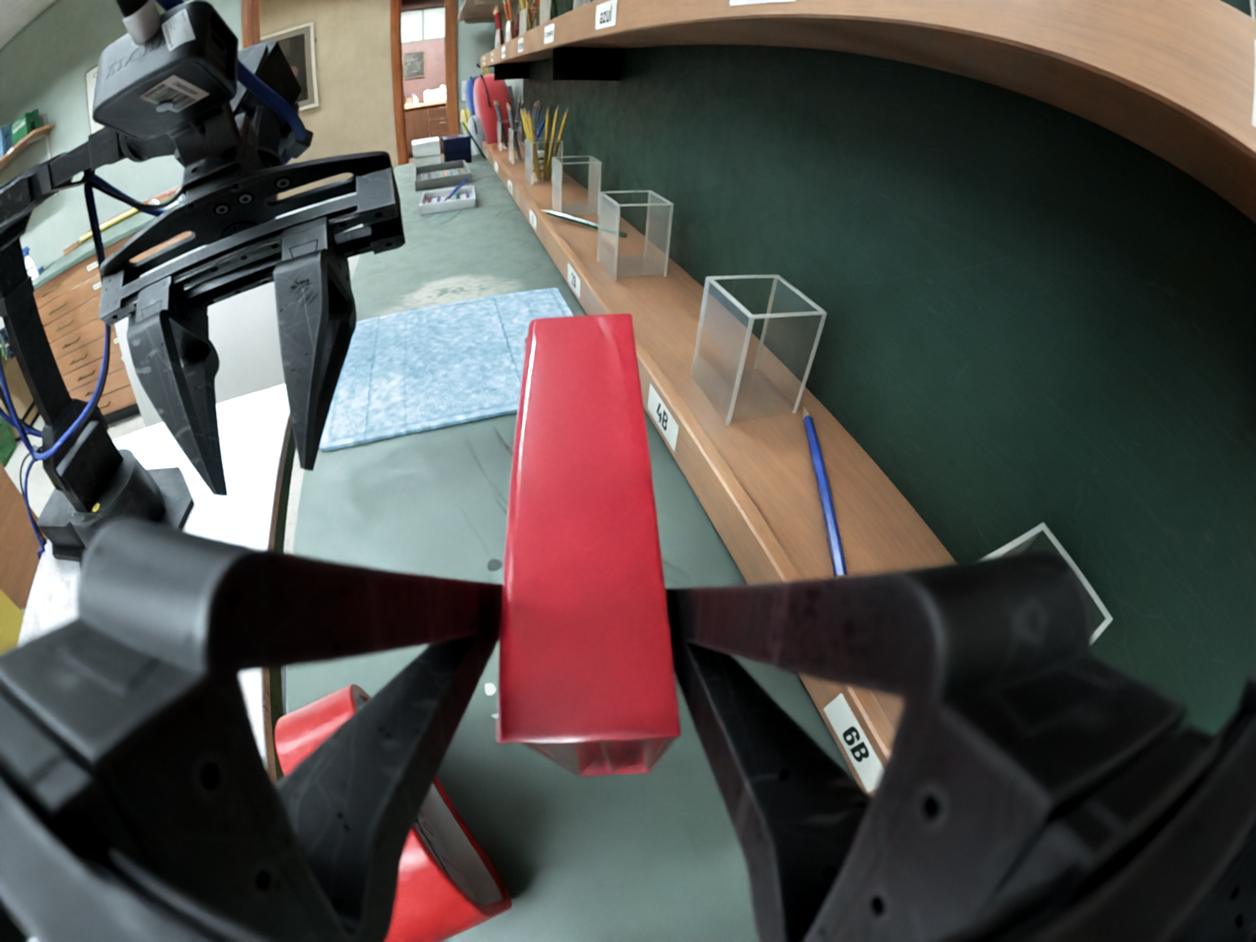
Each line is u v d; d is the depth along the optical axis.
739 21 0.190
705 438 0.356
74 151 0.123
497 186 1.077
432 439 0.410
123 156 0.145
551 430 0.111
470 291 0.622
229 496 0.462
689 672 0.080
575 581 0.088
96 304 1.258
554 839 0.201
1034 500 0.228
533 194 0.884
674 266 0.621
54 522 0.324
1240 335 0.082
